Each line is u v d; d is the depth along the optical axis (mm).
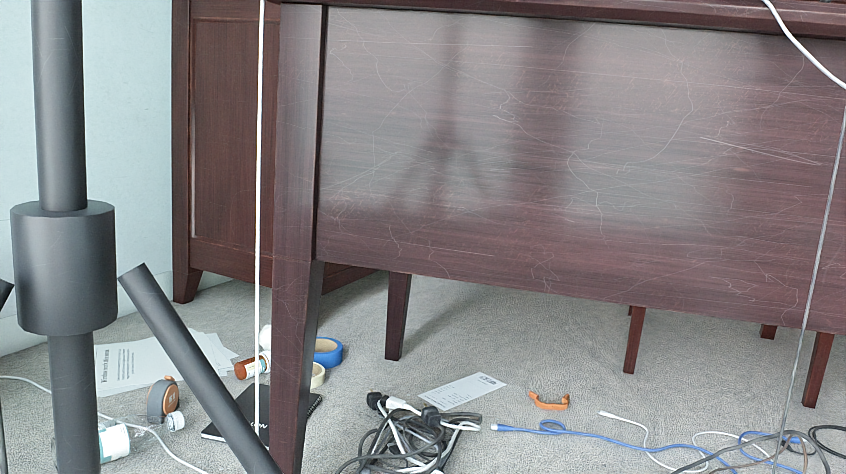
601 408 1350
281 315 854
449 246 795
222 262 1658
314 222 823
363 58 771
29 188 1355
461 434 1206
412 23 750
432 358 1534
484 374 1469
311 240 823
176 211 1692
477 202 776
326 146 804
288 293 845
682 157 713
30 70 1312
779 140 686
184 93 1610
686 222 726
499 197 769
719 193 711
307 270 832
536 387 1425
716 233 721
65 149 302
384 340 1618
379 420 1232
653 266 744
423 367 1481
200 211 1673
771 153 691
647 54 699
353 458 1027
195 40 1583
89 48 1426
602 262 757
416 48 754
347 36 770
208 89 1591
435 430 1213
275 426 893
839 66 658
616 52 706
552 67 724
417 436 1151
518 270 782
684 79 696
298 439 903
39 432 1087
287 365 868
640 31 696
